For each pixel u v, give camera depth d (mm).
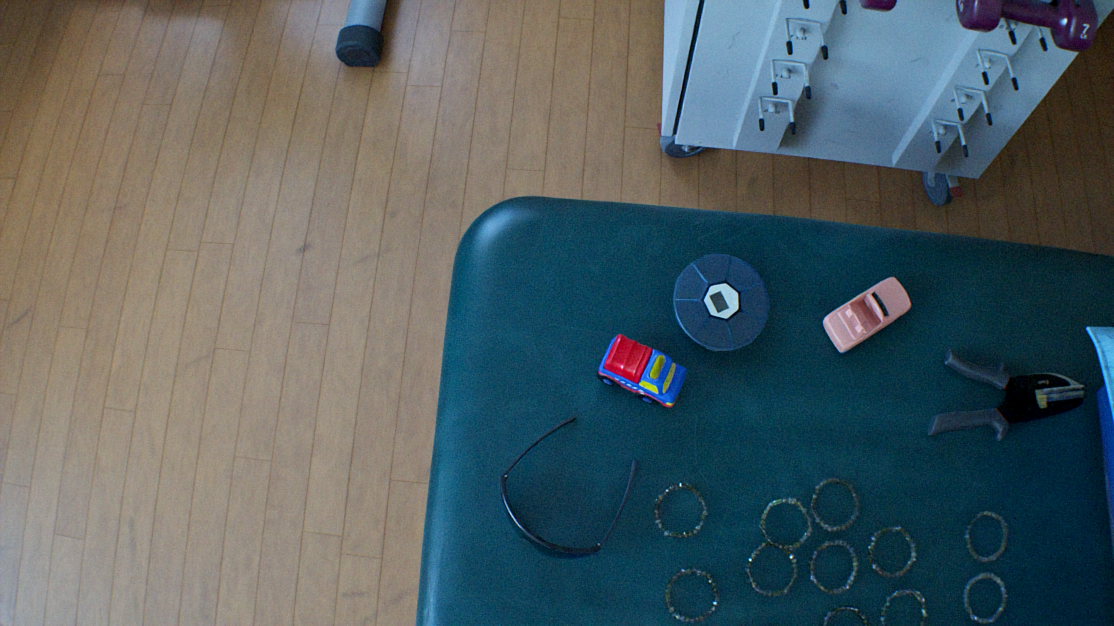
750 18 1321
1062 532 1111
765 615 1094
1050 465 1140
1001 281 1221
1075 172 1837
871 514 1129
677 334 1205
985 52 1254
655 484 1147
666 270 1232
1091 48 1944
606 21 1947
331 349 1733
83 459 1668
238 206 1826
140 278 1782
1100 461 1139
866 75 1419
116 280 1782
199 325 1750
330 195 1829
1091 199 1817
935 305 1212
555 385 1185
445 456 1170
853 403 1174
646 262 1235
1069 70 1922
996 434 1146
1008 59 1247
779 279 1228
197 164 1858
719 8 1308
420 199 1823
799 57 1357
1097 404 1164
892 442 1158
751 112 1526
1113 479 1084
